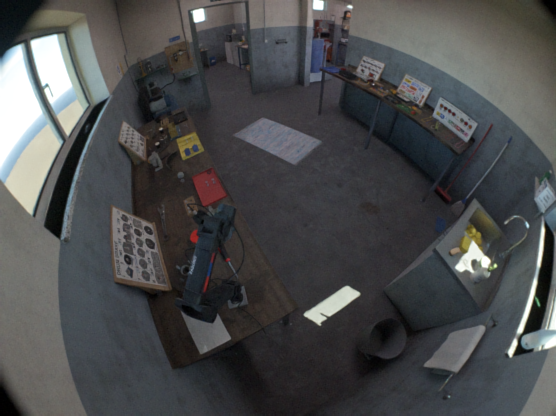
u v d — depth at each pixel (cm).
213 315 53.2
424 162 264.3
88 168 64.8
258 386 132.7
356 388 120.3
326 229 213.8
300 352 150.0
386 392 87.2
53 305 23.6
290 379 137.0
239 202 231.2
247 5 221.6
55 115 45.6
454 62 140.1
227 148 285.2
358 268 190.8
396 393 78.8
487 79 116.4
